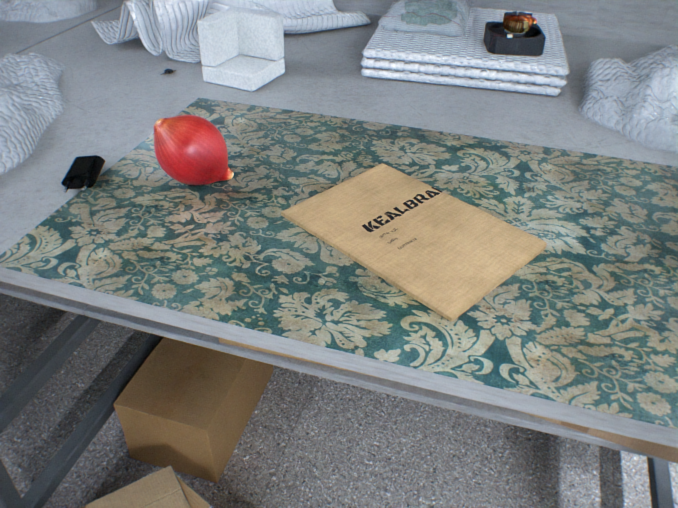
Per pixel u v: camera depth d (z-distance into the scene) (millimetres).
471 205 623
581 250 561
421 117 801
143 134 756
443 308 489
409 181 654
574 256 554
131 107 824
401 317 487
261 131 761
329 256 552
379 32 955
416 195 630
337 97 854
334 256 552
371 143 736
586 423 423
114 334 1868
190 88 879
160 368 1483
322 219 593
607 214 612
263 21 872
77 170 648
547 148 729
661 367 443
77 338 1292
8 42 1059
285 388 1701
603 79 923
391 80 908
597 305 499
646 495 1429
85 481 1454
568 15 1091
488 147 730
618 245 568
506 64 851
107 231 582
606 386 428
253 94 861
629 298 506
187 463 1448
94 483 1451
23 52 1014
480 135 758
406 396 1147
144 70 940
